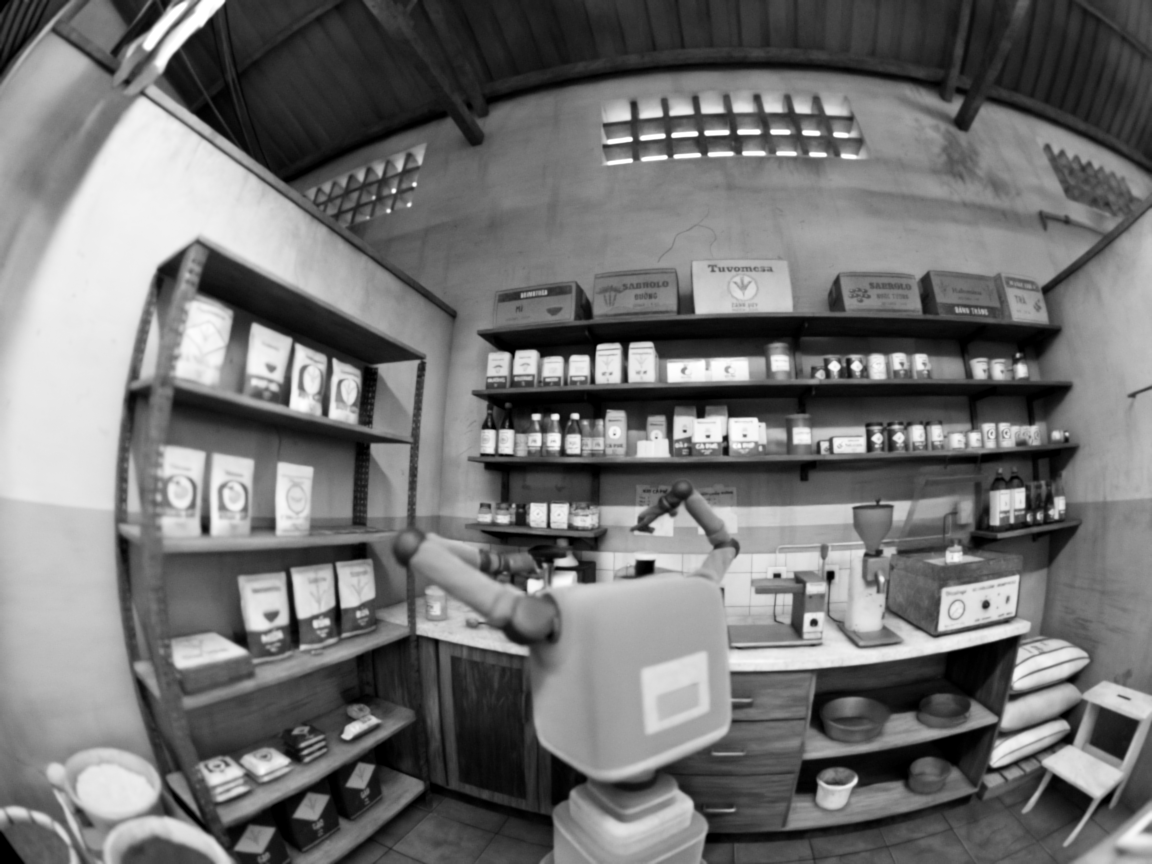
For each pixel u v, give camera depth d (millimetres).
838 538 1700
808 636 1263
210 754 694
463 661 1419
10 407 321
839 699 1354
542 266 2251
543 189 2345
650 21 2017
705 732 858
